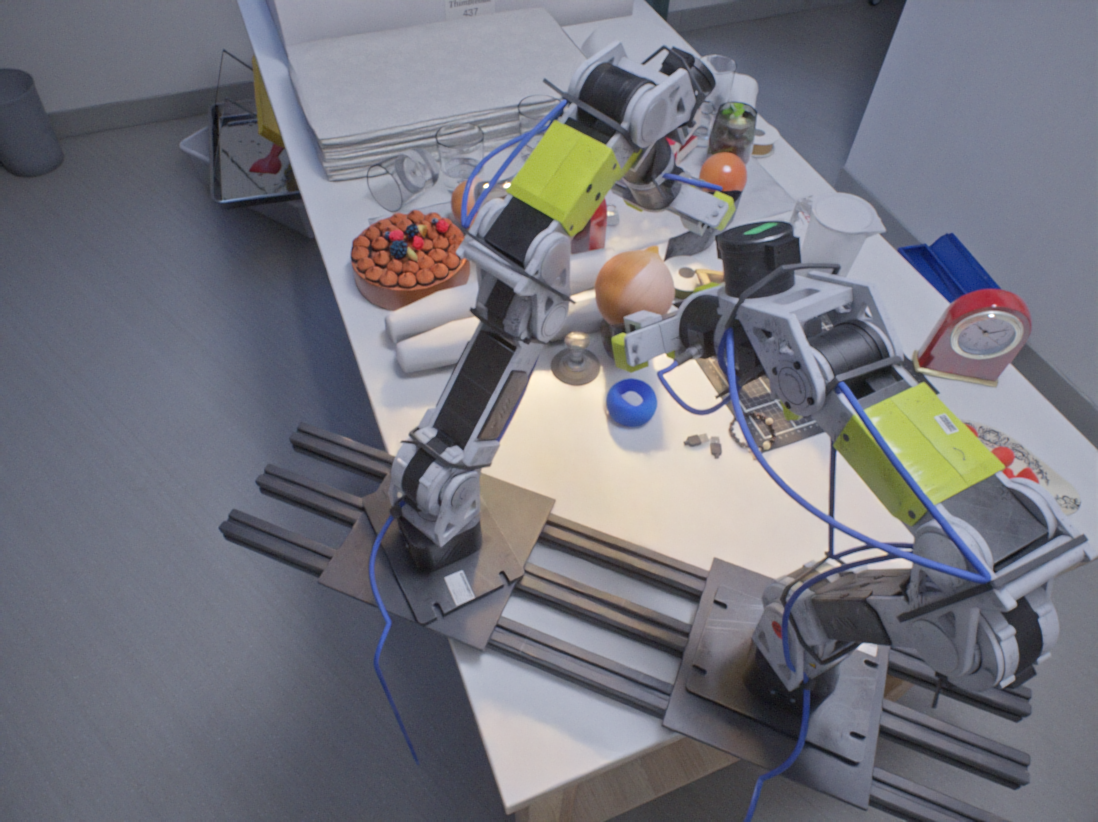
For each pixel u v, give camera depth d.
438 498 0.782
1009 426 1.073
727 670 0.803
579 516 0.963
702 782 1.619
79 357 2.285
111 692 1.695
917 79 2.421
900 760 1.659
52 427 2.126
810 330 0.602
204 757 1.620
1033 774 1.650
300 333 2.372
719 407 0.640
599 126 0.674
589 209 0.684
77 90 2.868
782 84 3.370
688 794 1.604
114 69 2.862
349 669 1.742
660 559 0.896
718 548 0.942
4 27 2.642
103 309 2.408
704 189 1.323
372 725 1.669
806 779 0.749
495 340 0.752
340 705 1.693
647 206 0.827
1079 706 1.743
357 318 1.163
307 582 1.868
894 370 0.547
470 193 1.233
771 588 0.714
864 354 0.539
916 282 1.251
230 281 2.504
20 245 2.577
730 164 1.292
